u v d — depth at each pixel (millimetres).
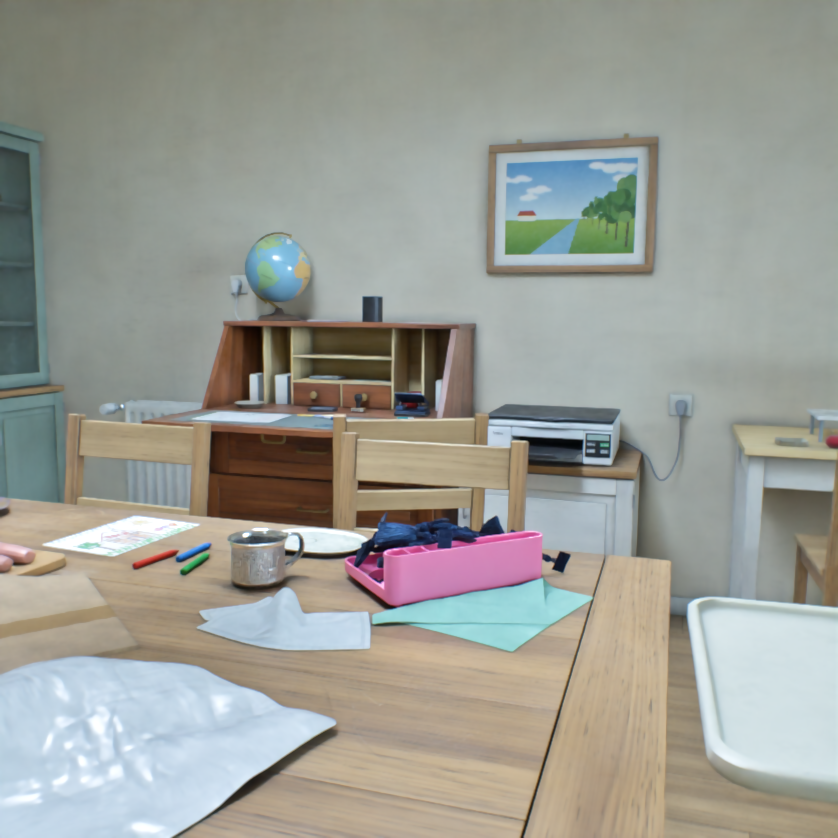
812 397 2873
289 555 1273
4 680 710
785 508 2943
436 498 2060
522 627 987
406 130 3189
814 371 2861
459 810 624
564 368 3117
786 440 2450
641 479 3081
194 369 3597
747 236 2873
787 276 2850
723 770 643
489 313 3178
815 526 2920
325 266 3357
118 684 739
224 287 3505
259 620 976
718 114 2854
